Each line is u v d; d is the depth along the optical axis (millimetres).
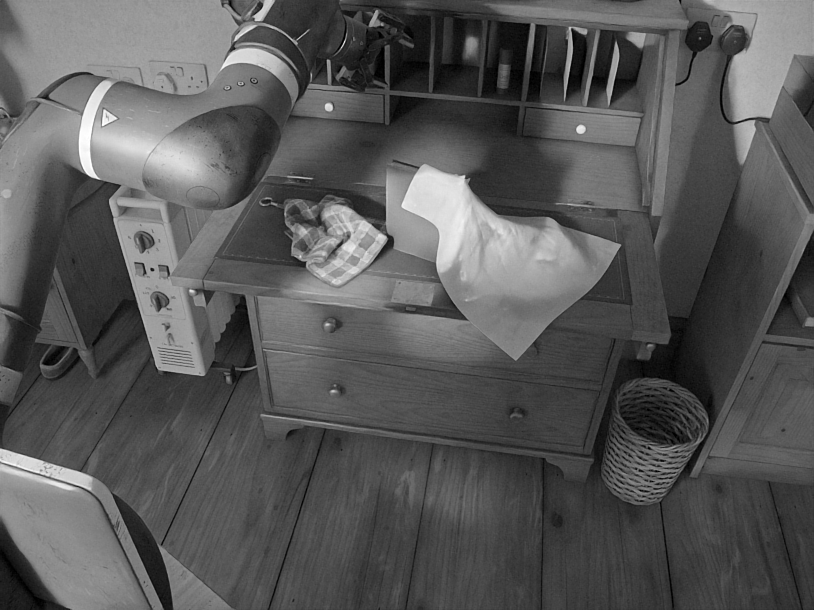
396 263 1108
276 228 1177
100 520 351
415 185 1030
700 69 1501
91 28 1663
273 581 1495
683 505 1658
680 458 1525
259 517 1616
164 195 693
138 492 1659
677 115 1576
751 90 1511
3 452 353
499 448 1665
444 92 1430
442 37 1496
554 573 1521
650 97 1327
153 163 665
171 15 1613
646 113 1350
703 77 1511
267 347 1587
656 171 1219
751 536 1593
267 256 1116
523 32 1480
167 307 1682
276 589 1482
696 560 1546
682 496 1678
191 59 1677
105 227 1860
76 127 659
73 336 1814
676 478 1631
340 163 1352
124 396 1894
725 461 1668
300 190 1272
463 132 1464
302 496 1663
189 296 1666
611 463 1635
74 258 1733
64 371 1941
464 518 1625
